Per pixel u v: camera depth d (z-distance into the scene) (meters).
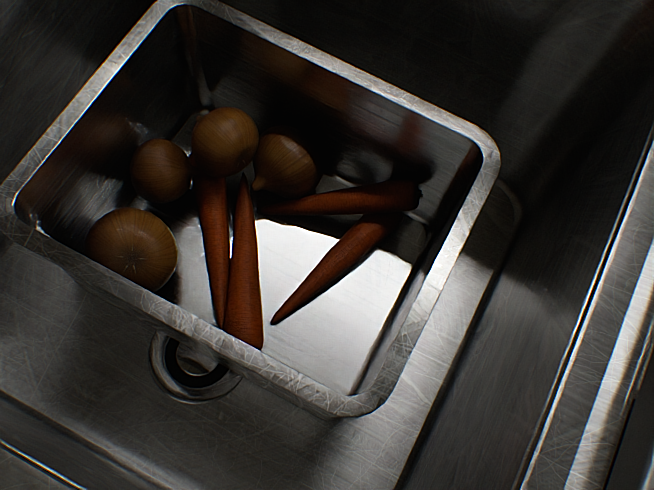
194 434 0.592
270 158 0.628
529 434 0.341
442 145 0.578
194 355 0.614
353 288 0.652
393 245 0.672
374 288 0.653
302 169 0.629
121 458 0.579
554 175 0.631
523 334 0.456
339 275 0.655
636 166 0.402
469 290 0.665
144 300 0.479
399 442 0.604
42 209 0.541
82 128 0.541
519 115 0.624
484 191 0.536
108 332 0.619
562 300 0.407
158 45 0.589
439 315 0.653
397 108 0.566
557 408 0.339
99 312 0.625
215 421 0.597
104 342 0.615
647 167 0.399
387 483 0.590
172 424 0.593
